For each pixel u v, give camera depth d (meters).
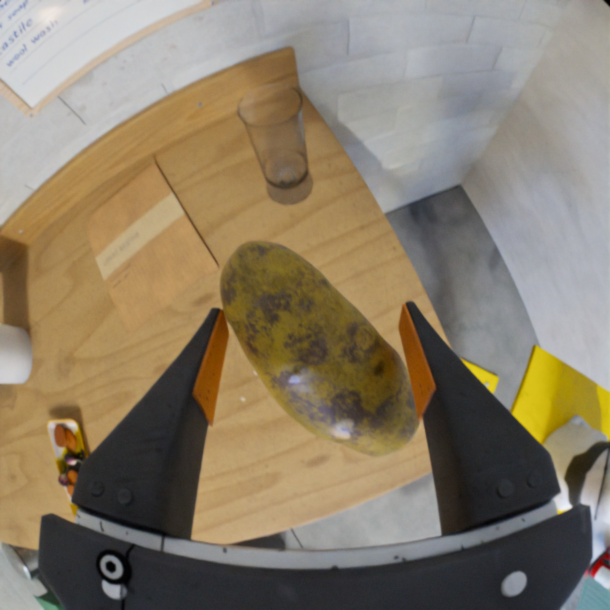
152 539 0.057
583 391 0.416
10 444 0.423
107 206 0.460
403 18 0.363
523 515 0.053
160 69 0.333
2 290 0.473
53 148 0.347
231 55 0.367
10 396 0.436
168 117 0.415
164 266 0.432
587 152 0.538
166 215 0.444
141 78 0.331
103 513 0.055
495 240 1.264
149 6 0.211
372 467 0.376
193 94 0.394
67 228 0.469
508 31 0.386
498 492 0.054
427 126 0.763
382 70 0.501
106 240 0.450
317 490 0.377
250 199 0.440
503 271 1.254
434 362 0.090
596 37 0.220
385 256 0.413
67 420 0.400
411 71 0.520
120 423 0.076
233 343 0.413
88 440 0.410
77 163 0.392
